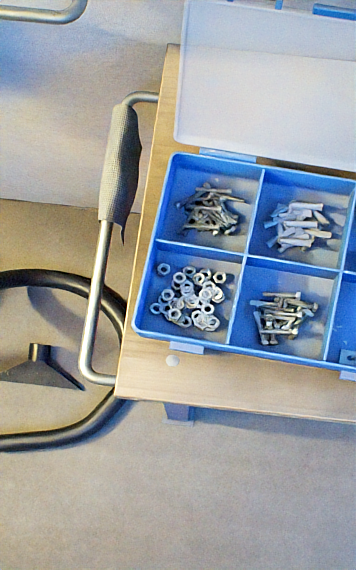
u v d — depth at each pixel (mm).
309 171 1094
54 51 1235
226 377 1046
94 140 1557
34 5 1115
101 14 1119
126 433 1876
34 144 1610
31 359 1870
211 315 1047
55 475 1860
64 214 1967
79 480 1858
